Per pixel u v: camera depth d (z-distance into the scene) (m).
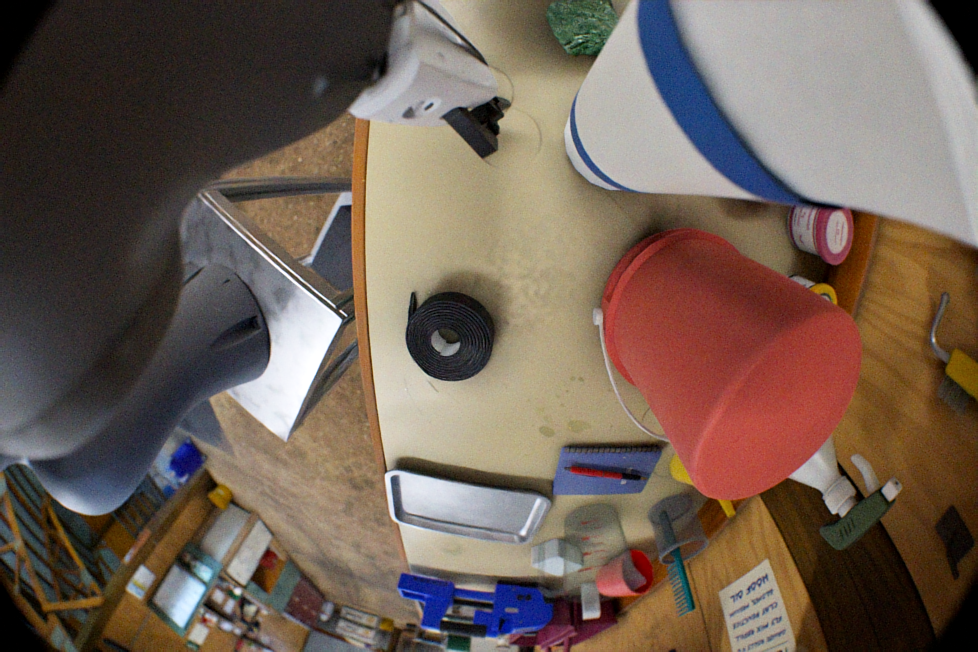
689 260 0.203
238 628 1.802
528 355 0.347
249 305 0.409
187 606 1.135
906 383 0.118
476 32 0.210
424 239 0.303
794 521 0.238
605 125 0.127
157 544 1.333
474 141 0.175
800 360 0.107
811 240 0.210
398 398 0.391
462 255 0.307
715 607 0.307
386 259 0.315
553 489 0.424
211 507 2.241
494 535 0.497
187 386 0.300
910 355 0.116
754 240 0.261
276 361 0.469
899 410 0.122
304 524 2.336
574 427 0.384
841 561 0.129
